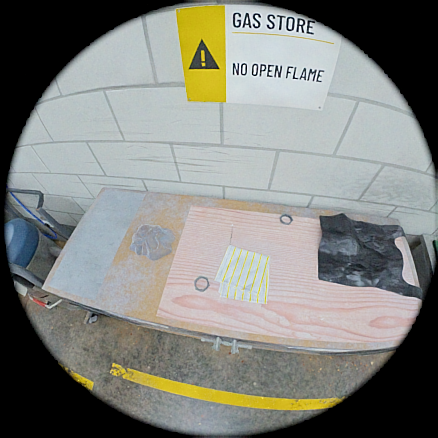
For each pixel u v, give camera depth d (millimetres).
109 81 553
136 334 1414
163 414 1088
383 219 803
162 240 740
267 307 610
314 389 1159
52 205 1299
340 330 555
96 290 650
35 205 1354
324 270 666
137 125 681
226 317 595
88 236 787
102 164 875
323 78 465
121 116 656
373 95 467
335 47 394
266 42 423
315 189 800
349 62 417
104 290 652
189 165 805
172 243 761
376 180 701
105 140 758
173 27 419
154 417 1069
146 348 1356
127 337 1399
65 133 745
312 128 592
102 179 968
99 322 1460
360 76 437
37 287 823
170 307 616
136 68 516
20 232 903
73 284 662
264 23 386
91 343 1359
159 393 1176
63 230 1104
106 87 571
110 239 777
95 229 808
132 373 1249
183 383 1219
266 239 759
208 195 942
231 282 657
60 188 1098
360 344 526
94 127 708
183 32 426
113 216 848
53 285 656
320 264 684
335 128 576
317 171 725
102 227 814
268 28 395
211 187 893
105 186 1012
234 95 548
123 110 636
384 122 520
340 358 1266
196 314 603
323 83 476
